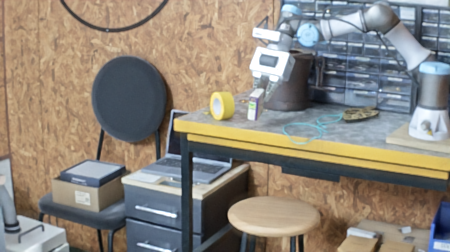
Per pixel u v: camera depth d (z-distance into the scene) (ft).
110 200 8.274
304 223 6.756
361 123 6.420
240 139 6.164
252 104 6.011
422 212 7.571
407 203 7.641
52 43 9.695
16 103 10.348
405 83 7.306
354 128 6.220
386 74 6.982
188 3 8.449
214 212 7.771
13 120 10.469
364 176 5.731
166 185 7.659
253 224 6.725
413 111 6.820
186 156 6.609
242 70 8.301
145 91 8.786
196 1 8.388
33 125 10.261
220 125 6.256
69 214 8.098
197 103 8.716
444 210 7.377
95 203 8.027
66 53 9.602
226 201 8.045
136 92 8.853
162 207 7.701
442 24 6.795
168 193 7.615
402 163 5.469
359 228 7.653
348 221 8.063
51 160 10.232
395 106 7.136
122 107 8.983
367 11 5.728
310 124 6.348
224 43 8.335
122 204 8.341
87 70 9.477
